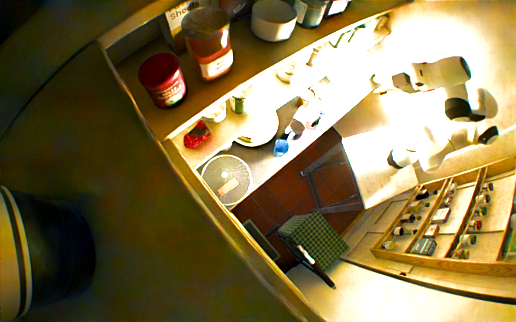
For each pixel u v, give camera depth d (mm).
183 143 669
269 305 102
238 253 109
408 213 1274
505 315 149
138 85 415
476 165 838
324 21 507
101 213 107
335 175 1951
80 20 146
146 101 406
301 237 1193
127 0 154
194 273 104
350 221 1854
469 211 680
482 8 365
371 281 808
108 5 152
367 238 1543
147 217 109
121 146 118
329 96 1162
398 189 1033
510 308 148
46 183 106
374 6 570
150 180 114
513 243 320
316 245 1186
